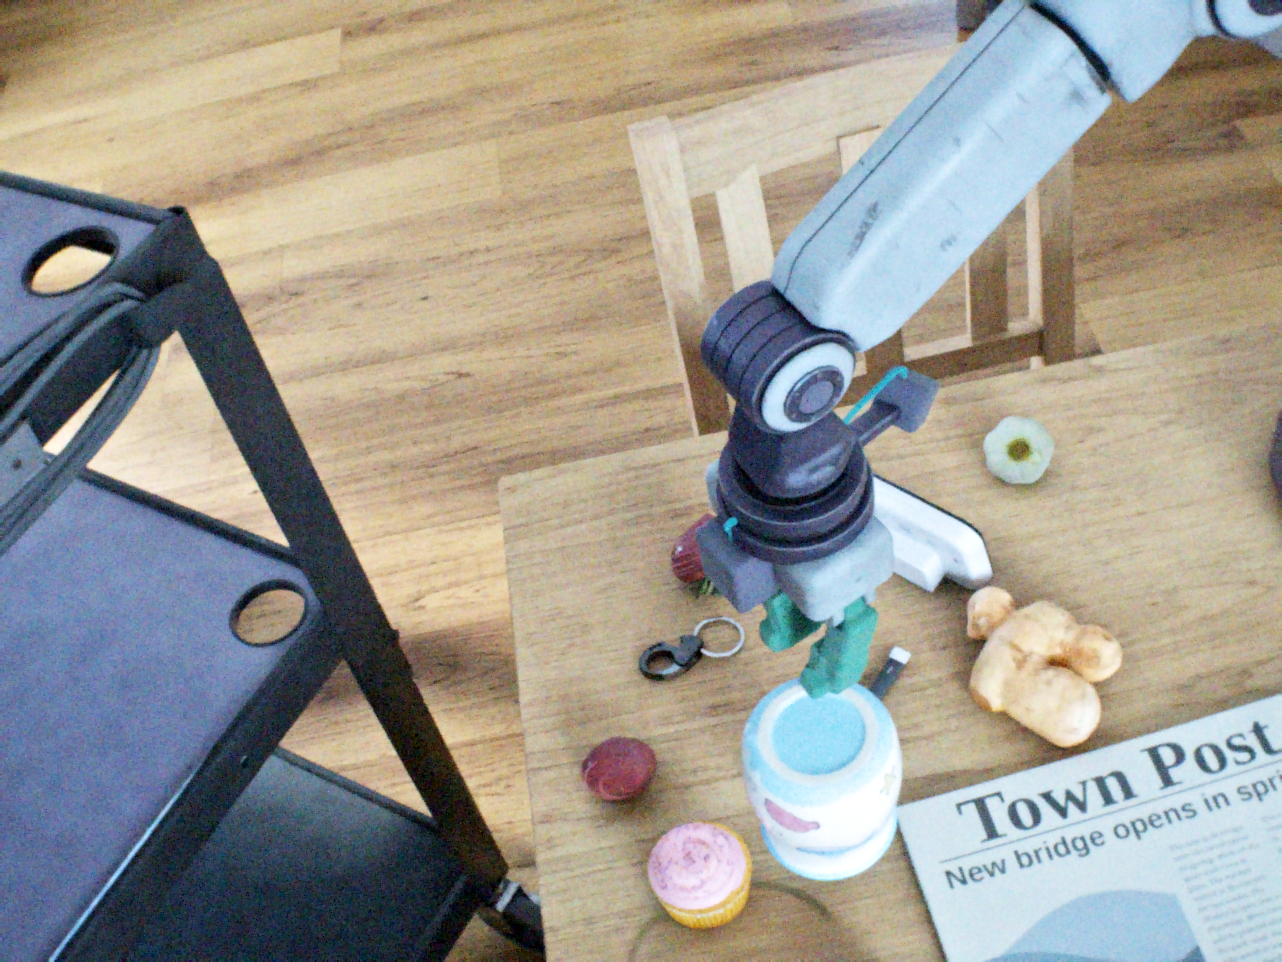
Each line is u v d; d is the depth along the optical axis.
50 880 1.055
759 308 0.566
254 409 1.020
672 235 1.281
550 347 2.354
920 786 0.913
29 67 3.315
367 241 2.620
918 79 1.253
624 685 0.999
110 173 2.928
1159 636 0.955
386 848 1.574
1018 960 0.818
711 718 0.971
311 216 2.701
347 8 3.219
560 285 2.452
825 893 0.875
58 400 0.863
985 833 0.875
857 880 0.877
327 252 2.618
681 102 2.756
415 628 2.019
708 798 0.932
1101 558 1.005
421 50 3.039
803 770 0.746
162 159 2.927
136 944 1.537
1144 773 0.883
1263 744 0.881
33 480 0.837
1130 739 0.909
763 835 0.833
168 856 1.071
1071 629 0.932
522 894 1.615
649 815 0.930
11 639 1.221
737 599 0.656
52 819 1.091
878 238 0.538
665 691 0.991
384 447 2.263
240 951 1.515
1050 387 1.118
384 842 1.579
